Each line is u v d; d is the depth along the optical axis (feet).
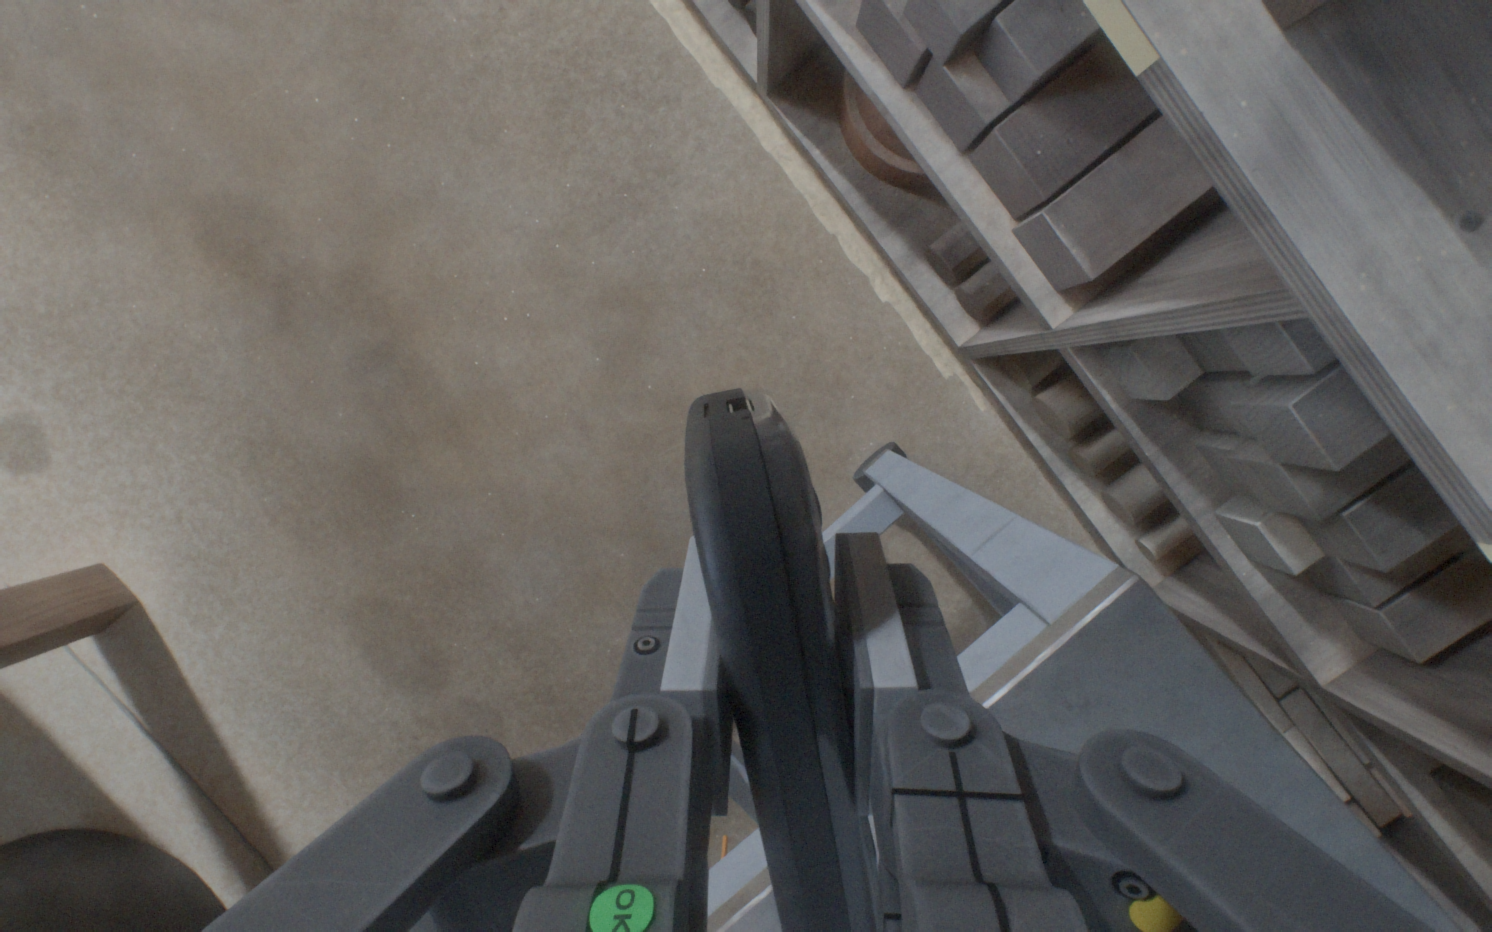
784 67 2.391
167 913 3.012
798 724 0.284
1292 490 1.506
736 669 0.276
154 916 2.963
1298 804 0.942
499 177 2.842
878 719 0.266
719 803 0.294
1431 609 1.683
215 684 3.119
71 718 3.145
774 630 0.271
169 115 2.832
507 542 3.024
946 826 0.206
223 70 2.808
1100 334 1.575
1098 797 0.213
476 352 2.928
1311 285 0.902
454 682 3.103
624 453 2.971
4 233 2.897
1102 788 0.215
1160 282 1.461
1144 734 0.233
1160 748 0.228
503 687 3.103
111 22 2.794
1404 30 0.848
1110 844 0.212
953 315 2.601
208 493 3.016
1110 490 2.569
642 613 0.331
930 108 1.701
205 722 3.141
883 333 2.896
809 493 0.267
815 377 2.922
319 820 3.190
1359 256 0.880
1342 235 0.877
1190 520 1.858
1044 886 0.187
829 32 1.703
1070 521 2.979
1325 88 0.857
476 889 0.224
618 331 2.910
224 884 3.232
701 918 0.248
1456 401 0.899
